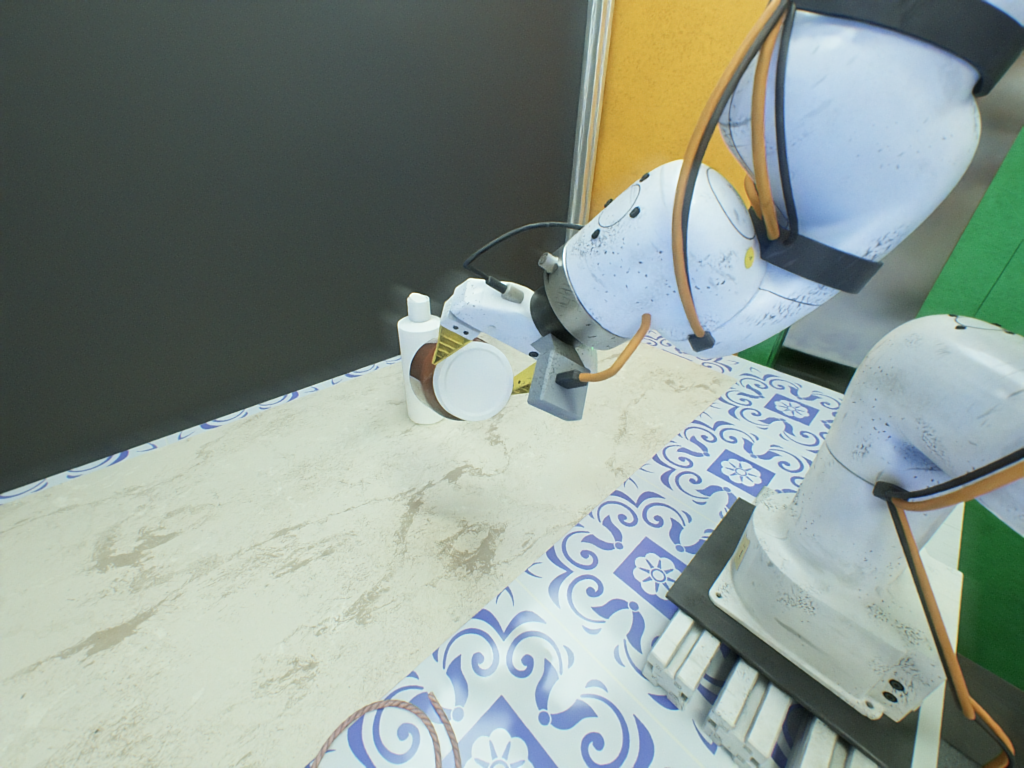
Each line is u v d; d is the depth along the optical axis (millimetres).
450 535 489
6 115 419
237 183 570
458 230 853
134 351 562
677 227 191
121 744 318
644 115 941
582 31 879
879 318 770
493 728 334
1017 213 617
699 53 827
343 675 362
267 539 478
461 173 807
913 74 162
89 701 341
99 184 481
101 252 504
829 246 204
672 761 320
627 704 351
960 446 215
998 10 150
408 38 650
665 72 882
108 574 436
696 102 859
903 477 267
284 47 549
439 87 713
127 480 549
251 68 535
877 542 291
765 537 357
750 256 212
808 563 330
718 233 197
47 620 394
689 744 329
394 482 559
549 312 278
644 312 233
